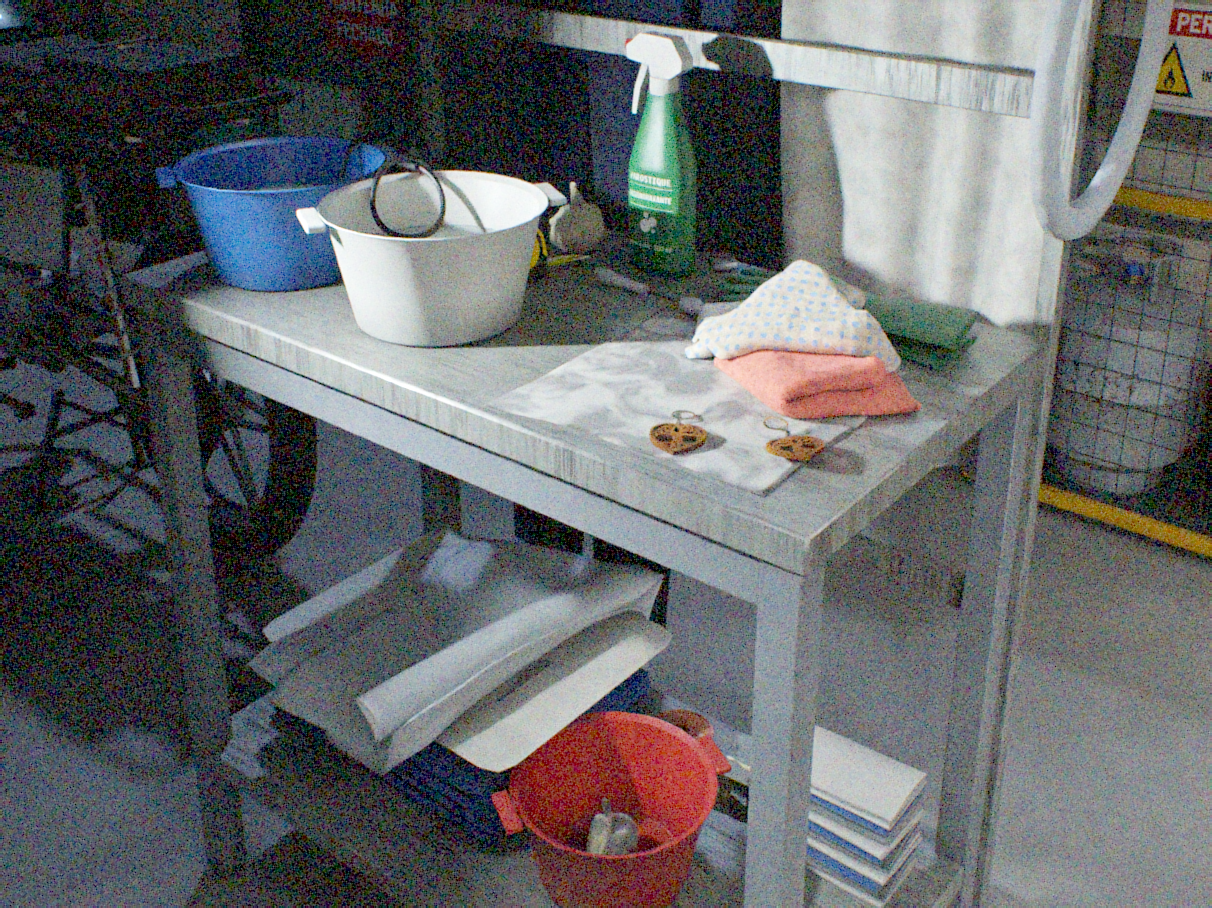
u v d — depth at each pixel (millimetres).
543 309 1628
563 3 1930
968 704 1686
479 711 1800
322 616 2000
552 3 1947
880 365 1352
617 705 1961
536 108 2029
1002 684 1711
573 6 1920
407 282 1469
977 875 1819
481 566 2098
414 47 4739
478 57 4549
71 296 3057
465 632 1965
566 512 1345
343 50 4971
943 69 1546
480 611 2010
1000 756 1746
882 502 1251
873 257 1751
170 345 1734
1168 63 2628
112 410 3134
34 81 2596
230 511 2786
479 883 1732
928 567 1745
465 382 1431
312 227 1477
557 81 2000
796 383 1333
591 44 1862
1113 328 2963
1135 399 2982
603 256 1808
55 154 2788
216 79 2498
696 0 1854
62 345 2850
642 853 1593
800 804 1277
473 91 4615
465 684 1753
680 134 1676
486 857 1773
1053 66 1291
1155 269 2957
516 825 1634
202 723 1952
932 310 1529
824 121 1764
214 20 5372
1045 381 1562
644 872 1620
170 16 5553
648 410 1367
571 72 1984
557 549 2291
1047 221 1406
